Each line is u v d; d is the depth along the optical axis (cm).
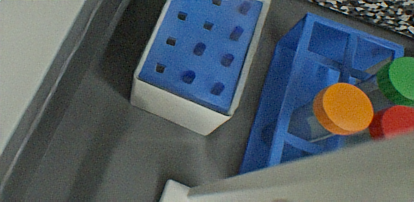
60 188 33.4
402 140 8.6
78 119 36.0
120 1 40.4
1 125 17.9
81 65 34.5
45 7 17.4
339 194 12.1
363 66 36.2
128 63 38.4
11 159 26.6
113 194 33.3
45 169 34.1
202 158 34.7
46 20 18.1
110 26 40.1
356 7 37.8
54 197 33.1
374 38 32.2
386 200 10.7
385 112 24.4
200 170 34.2
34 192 33.2
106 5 34.7
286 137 28.6
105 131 35.5
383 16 37.4
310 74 37.8
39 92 28.7
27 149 28.2
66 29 21.8
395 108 24.5
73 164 34.3
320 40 35.4
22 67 17.5
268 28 40.3
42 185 33.5
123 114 36.2
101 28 36.5
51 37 19.8
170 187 32.5
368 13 37.8
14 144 27.1
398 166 8.5
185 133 35.6
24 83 18.6
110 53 38.8
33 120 27.8
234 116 36.3
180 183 33.8
